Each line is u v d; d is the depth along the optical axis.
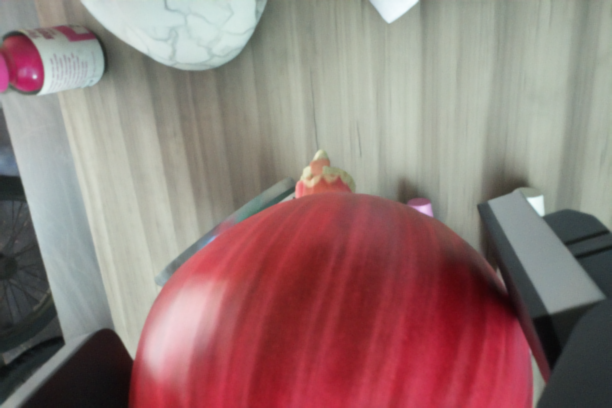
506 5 0.176
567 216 0.071
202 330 0.074
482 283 0.080
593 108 0.174
